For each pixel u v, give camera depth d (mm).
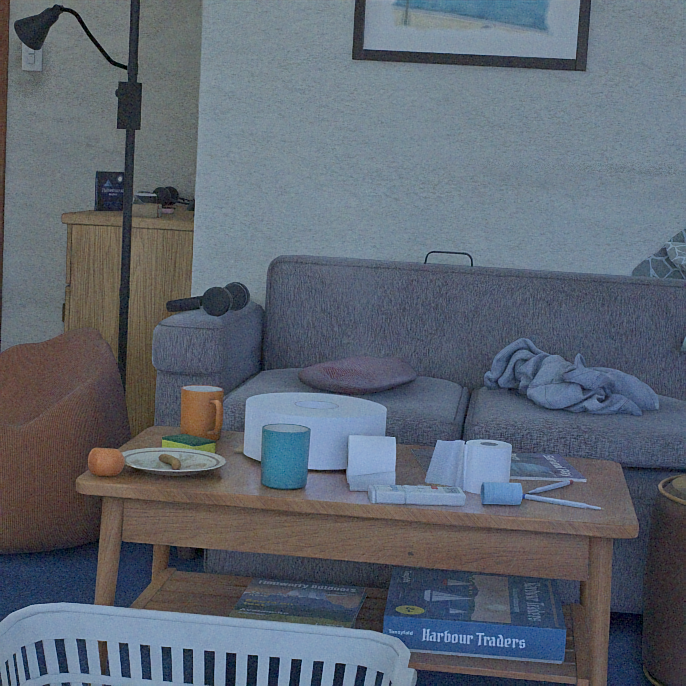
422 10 3901
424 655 2500
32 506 3459
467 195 3952
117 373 3705
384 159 3967
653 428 3171
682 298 3704
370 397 3298
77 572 3431
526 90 3902
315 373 3323
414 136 3951
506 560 2428
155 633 2302
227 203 4031
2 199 5428
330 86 3961
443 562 2440
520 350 3447
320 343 3826
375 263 3809
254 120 3996
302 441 2448
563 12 3860
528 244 3949
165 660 2885
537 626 2493
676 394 3731
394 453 2526
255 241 4034
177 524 2486
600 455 3145
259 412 2636
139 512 2492
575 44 3865
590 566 2408
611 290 3727
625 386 3271
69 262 4437
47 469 3472
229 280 4055
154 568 2910
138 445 2740
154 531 2493
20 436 3473
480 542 2429
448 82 3923
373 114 3957
